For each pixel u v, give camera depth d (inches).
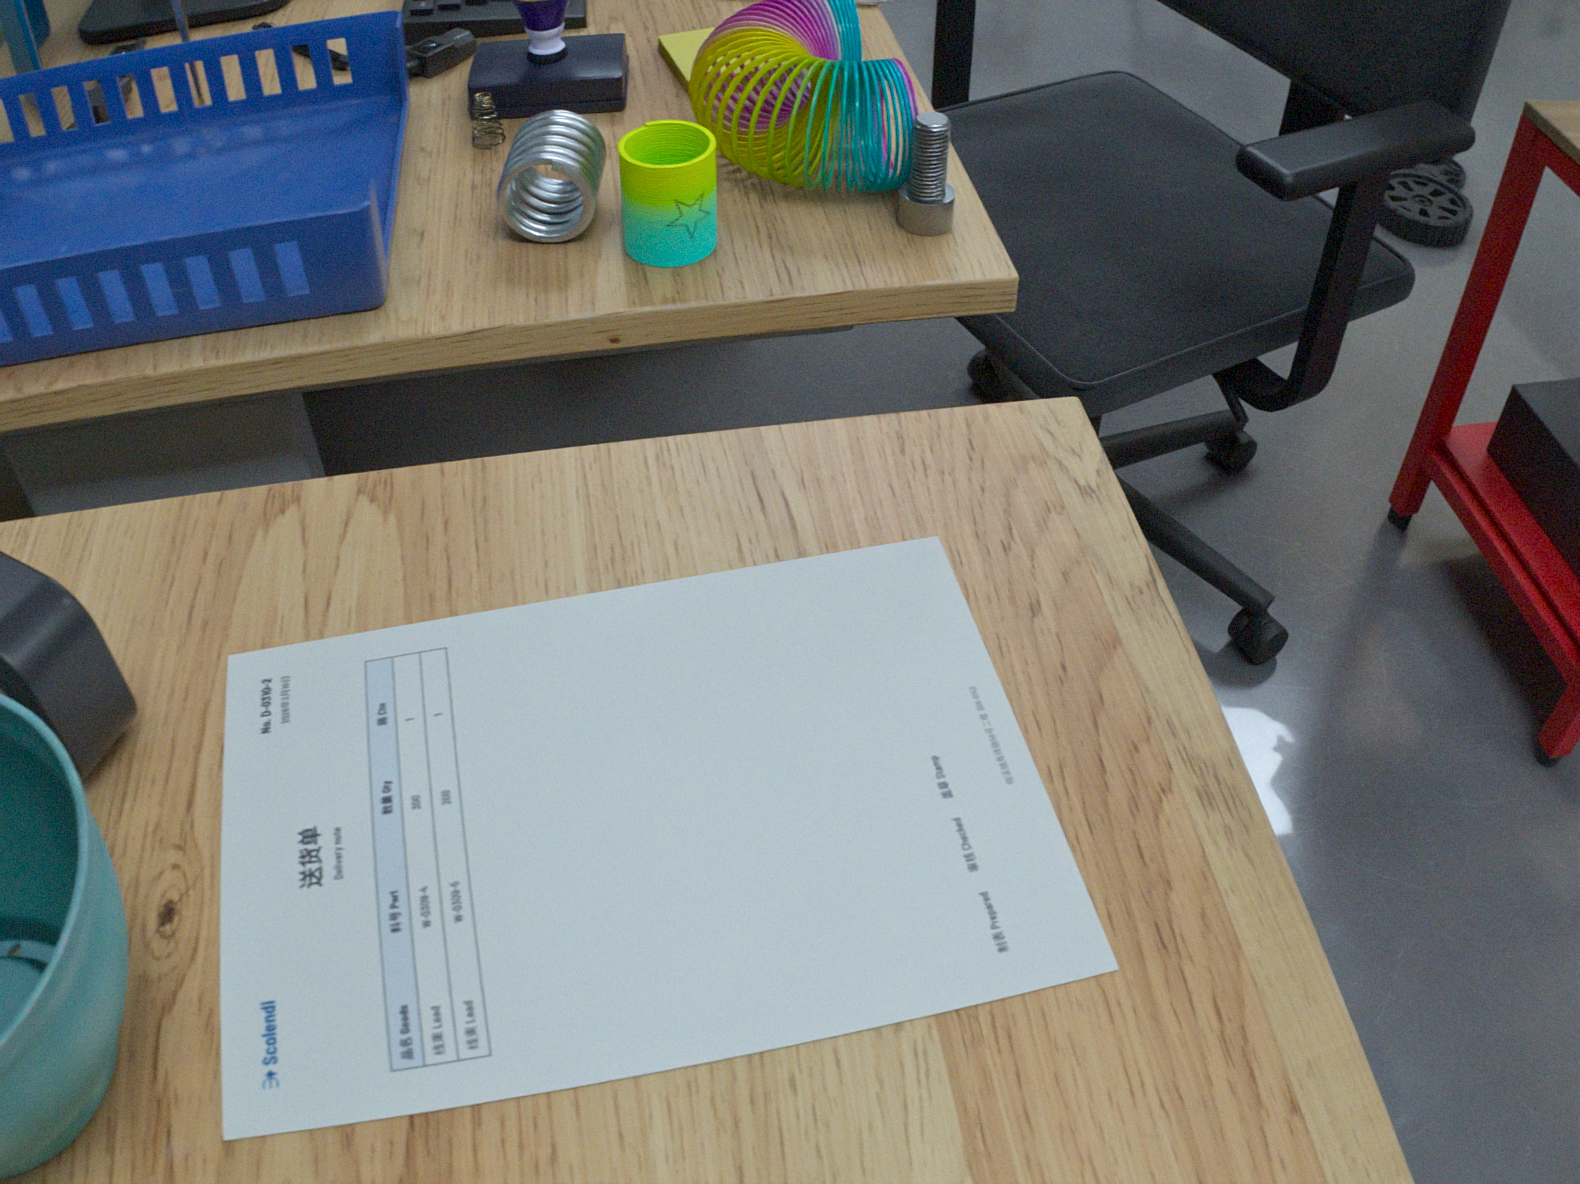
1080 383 43.73
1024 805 19.72
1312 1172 15.89
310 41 32.71
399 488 24.23
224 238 25.80
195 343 27.31
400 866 18.94
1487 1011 47.53
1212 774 20.09
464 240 29.67
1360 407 71.32
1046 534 23.47
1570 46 107.52
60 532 23.52
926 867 19.03
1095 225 49.29
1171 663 21.55
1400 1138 44.34
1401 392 72.31
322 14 38.71
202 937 18.09
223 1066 16.76
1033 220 49.69
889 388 71.71
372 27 32.79
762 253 29.19
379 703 20.91
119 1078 16.57
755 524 23.60
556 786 19.91
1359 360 74.16
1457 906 50.70
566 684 21.20
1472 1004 47.77
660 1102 16.69
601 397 71.20
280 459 30.87
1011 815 19.60
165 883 18.65
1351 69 47.98
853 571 22.83
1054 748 20.44
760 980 17.85
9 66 37.83
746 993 17.71
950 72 57.50
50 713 18.11
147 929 18.13
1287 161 37.17
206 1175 15.75
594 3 38.45
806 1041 17.25
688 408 70.57
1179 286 46.51
